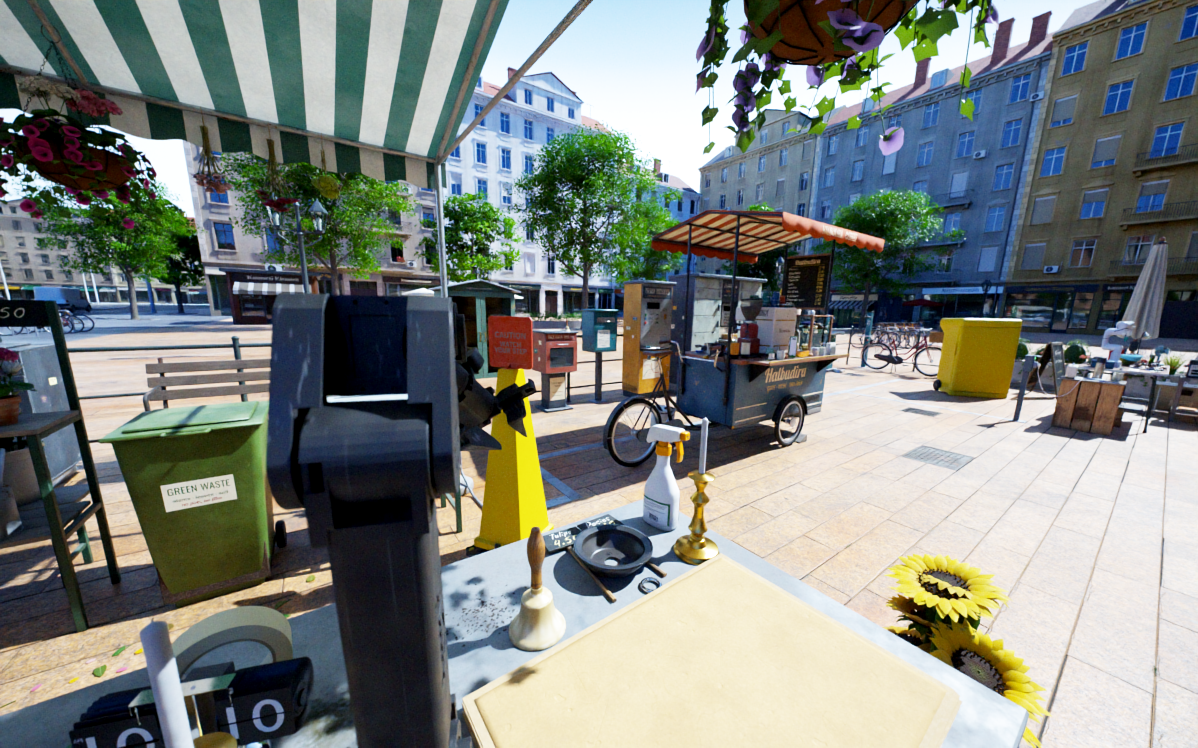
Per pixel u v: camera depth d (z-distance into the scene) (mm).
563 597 657
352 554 220
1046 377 7572
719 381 3706
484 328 4523
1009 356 6574
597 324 5489
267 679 379
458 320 449
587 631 566
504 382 1974
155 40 1607
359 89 1963
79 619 1635
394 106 2102
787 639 559
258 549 1898
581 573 717
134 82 1770
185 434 1618
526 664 512
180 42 1626
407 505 234
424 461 214
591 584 689
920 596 670
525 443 2042
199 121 1957
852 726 443
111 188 1646
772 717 451
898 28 733
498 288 4565
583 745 418
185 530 1730
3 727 441
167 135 1906
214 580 1827
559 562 746
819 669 513
